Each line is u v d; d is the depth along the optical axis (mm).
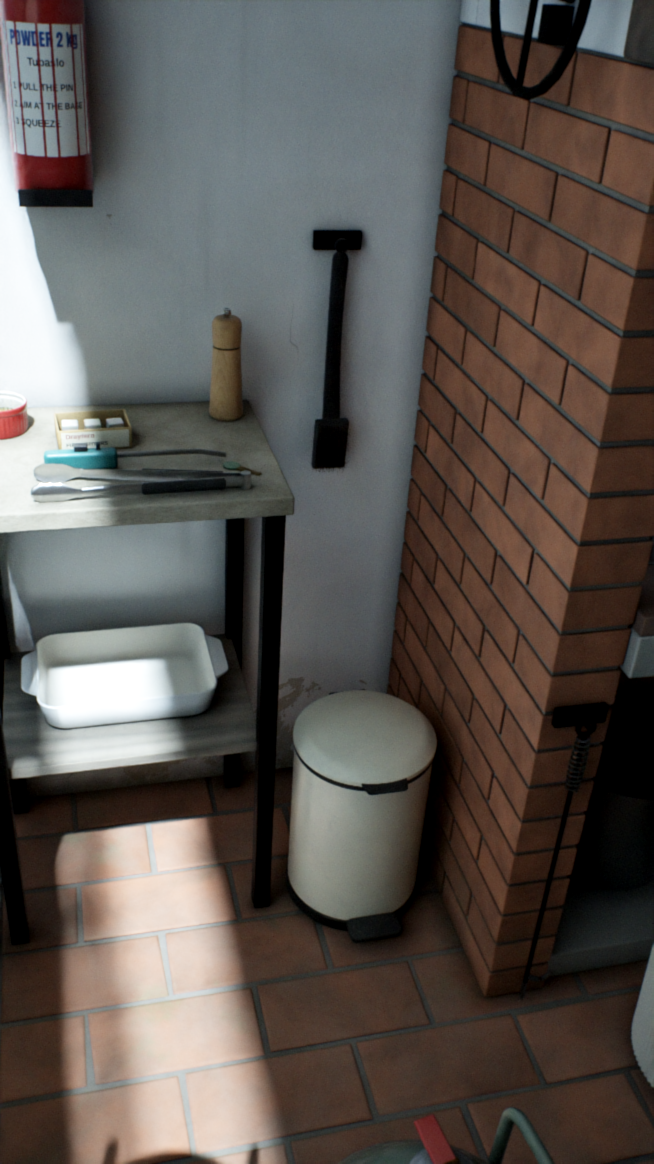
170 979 1805
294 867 1926
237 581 1956
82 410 1732
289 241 1697
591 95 1223
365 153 1655
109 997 1764
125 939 1871
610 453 1281
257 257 1698
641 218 1140
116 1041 1695
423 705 2000
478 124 1543
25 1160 1522
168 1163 1534
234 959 1844
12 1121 1571
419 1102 1635
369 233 1722
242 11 1511
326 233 1691
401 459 1955
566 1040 1744
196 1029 1722
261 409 1836
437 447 1817
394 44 1583
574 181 1281
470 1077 1677
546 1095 1656
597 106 1212
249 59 1546
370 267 1752
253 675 2131
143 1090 1626
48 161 1433
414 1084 1661
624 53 1130
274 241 1691
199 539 1939
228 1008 1759
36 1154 1530
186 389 1784
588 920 1887
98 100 1526
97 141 1553
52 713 1724
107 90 1522
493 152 1500
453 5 1575
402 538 2046
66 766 1693
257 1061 1679
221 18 1510
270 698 1696
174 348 1742
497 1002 1801
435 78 1622
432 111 1646
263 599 1595
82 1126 1571
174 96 1547
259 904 1939
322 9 1535
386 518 2014
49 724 1771
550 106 1333
